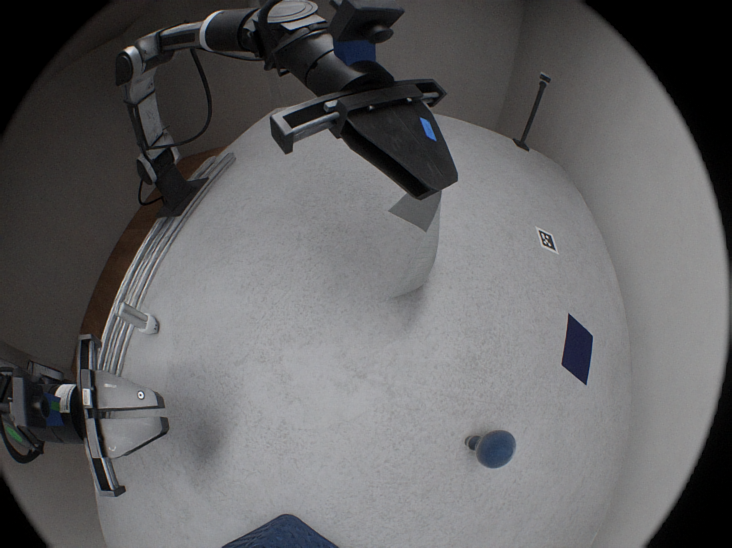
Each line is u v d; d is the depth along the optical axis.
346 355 0.288
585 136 0.327
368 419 0.255
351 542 0.179
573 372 0.235
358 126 0.109
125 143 1.204
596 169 0.337
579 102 0.258
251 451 0.241
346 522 0.195
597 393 0.206
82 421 0.069
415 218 0.200
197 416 0.260
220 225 0.400
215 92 1.335
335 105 0.104
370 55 0.084
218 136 1.956
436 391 0.261
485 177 0.421
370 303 0.313
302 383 0.277
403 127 0.114
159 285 0.358
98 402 0.089
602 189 0.336
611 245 0.343
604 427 0.172
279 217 0.389
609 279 0.293
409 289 0.216
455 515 0.183
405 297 0.313
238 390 0.276
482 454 0.159
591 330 0.257
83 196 0.953
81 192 0.903
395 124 0.113
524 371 0.254
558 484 0.159
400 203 0.186
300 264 0.345
